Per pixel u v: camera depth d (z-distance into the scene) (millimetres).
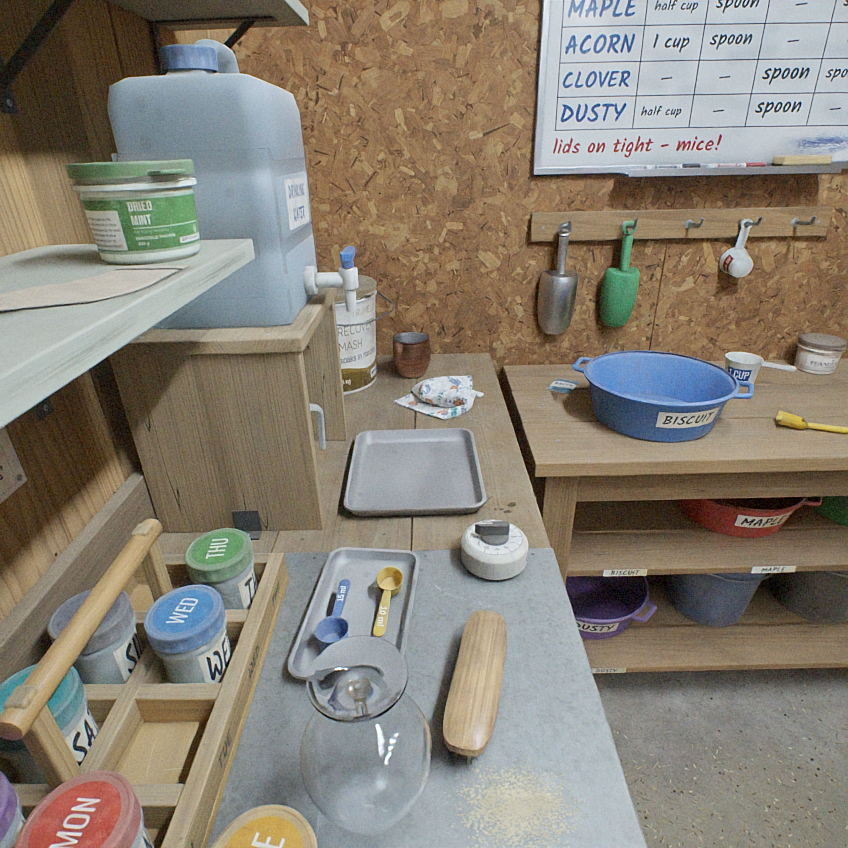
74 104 673
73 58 672
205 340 677
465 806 468
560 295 1416
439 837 447
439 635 635
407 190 1367
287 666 601
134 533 549
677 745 1381
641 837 443
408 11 1200
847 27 1197
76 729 470
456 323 1522
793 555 1281
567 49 1220
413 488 908
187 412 728
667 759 1350
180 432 742
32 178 601
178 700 518
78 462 670
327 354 985
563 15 1192
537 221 1382
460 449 1021
